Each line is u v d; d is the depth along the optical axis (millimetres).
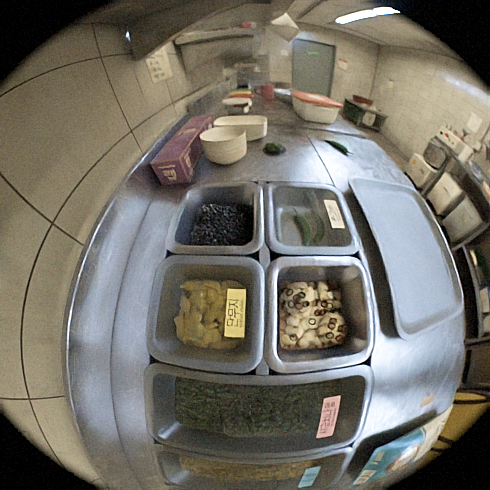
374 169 358
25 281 83
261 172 350
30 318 78
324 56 1531
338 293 257
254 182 339
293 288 255
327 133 467
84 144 146
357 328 204
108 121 173
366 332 182
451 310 152
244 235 316
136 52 110
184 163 310
